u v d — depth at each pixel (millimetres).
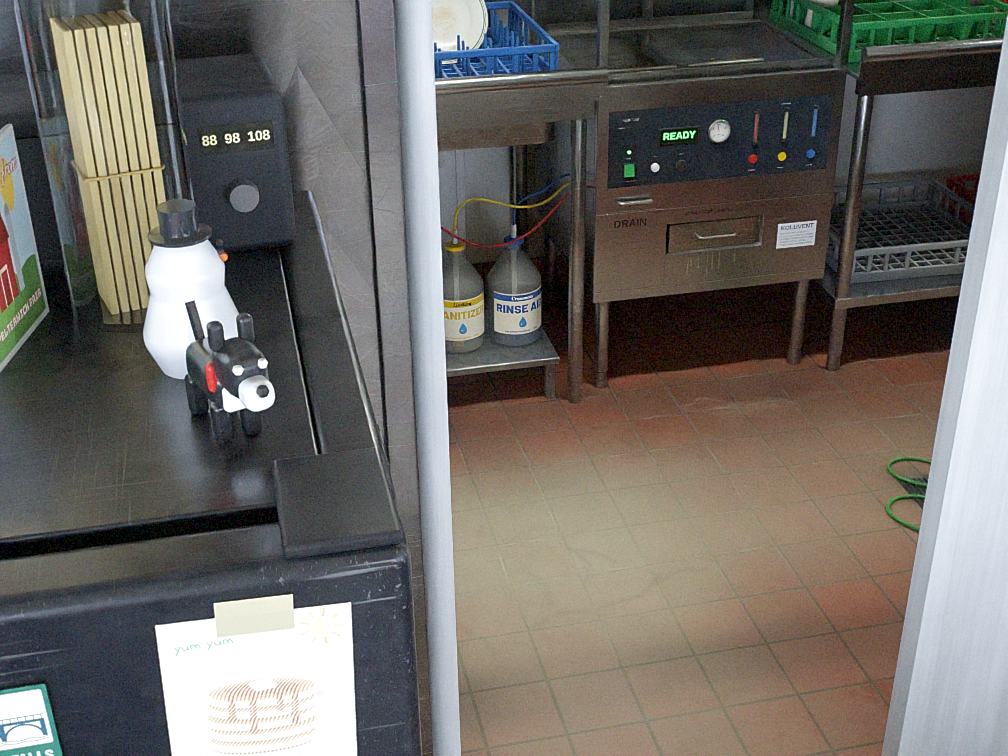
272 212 911
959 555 1532
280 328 815
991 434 1455
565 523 3051
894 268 3758
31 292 812
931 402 3533
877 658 2624
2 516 636
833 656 2630
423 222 1184
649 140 3272
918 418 3458
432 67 1127
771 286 4207
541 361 3503
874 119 4178
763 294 4154
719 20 3777
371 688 644
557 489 3179
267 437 698
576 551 2954
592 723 2471
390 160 1091
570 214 3297
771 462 3275
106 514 636
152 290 738
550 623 2732
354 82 1066
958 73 3334
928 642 1589
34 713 603
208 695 623
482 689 2557
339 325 817
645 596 2808
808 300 4111
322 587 609
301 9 1029
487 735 2446
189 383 709
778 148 3363
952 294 3654
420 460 1310
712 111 3273
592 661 2625
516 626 2724
